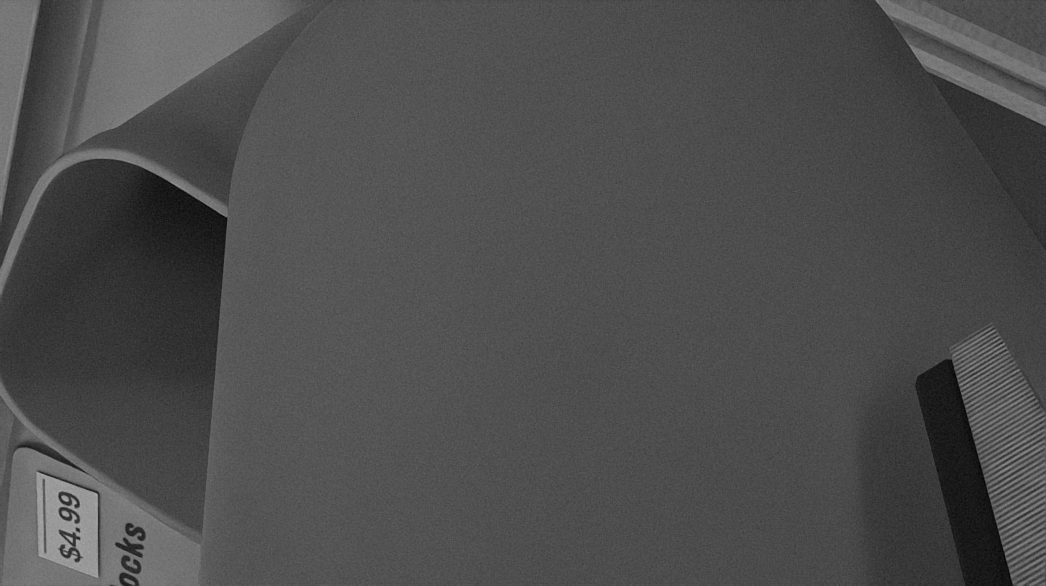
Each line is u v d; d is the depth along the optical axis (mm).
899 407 114
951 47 276
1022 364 119
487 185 132
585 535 109
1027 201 428
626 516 110
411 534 112
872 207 129
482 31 145
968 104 423
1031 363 120
